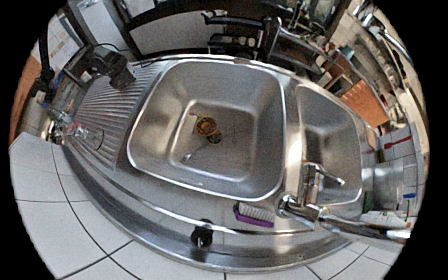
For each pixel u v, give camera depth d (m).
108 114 0.261
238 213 0.164
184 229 0.171
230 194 0.206
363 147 0.210
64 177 0.104
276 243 0.156
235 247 0.159
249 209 0.161
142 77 0.299
